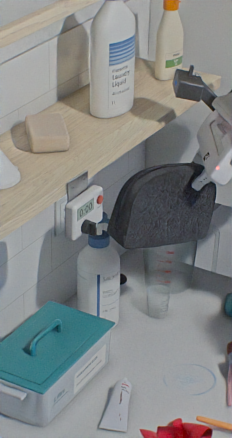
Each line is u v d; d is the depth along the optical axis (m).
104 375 2.204
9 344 2.129
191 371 2.220
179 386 2.178
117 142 2.029
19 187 1.869
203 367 2.233
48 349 2.117
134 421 2.083
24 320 2.301
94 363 2.173
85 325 2.189
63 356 2.099
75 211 1.886
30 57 2.067
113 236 2.102
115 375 2.204
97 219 1.959
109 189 2.468
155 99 2.205
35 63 2.086
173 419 2.090
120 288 2.480
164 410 2.113
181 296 2.457
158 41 2.254
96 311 2.305
